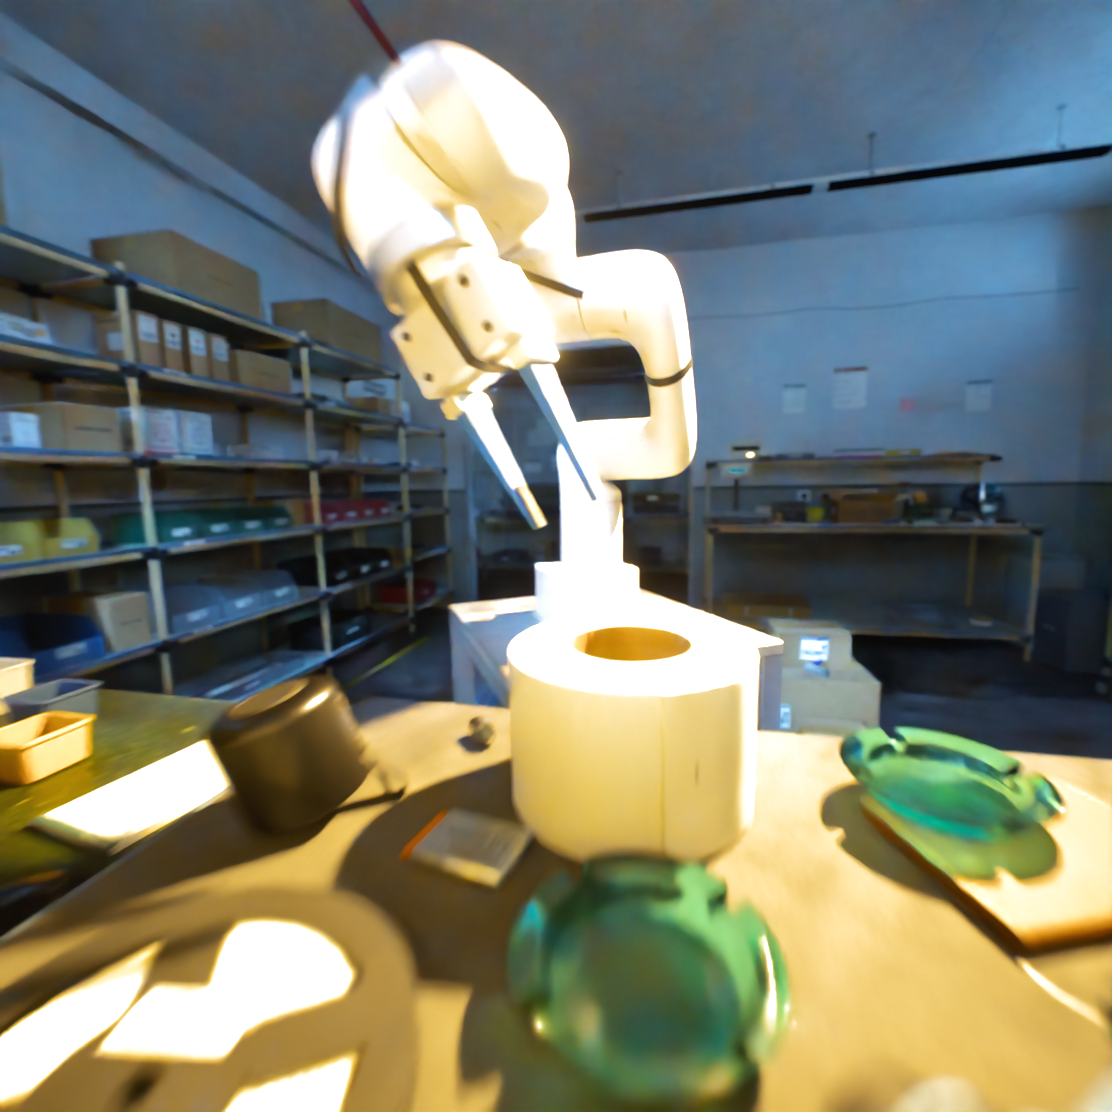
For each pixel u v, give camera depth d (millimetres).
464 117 271
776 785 350
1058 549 3533
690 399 580
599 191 2985
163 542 1995
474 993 211
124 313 1843
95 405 2164
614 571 678
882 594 3814
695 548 4071
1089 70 2144
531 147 313
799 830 305
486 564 5986
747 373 3827
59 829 440
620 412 6035
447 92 265
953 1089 175
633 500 5519
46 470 2002
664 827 270
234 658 2841
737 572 4023
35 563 1592
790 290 3695
